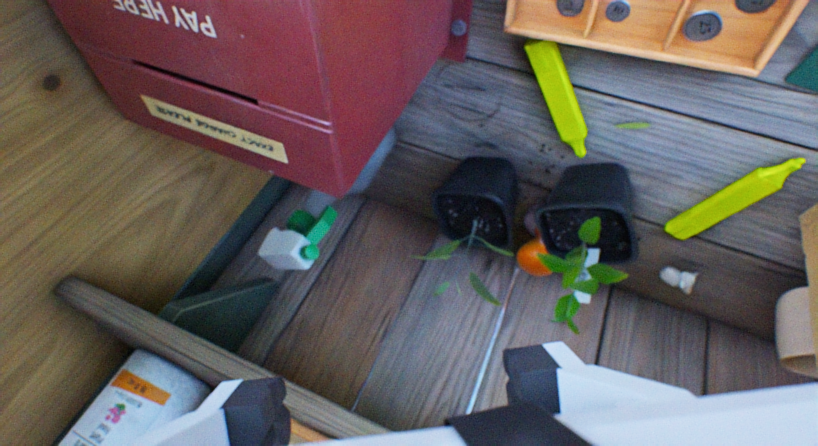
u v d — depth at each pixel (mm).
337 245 652
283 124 275
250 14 217
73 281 394
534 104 444
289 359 550
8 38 298
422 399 524
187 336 366
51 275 386
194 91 288
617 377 87
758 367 550
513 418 61
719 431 54
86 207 394
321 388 530
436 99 491
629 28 348
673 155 423
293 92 248
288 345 560
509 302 597
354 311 587
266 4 209
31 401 410
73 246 396
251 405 96
